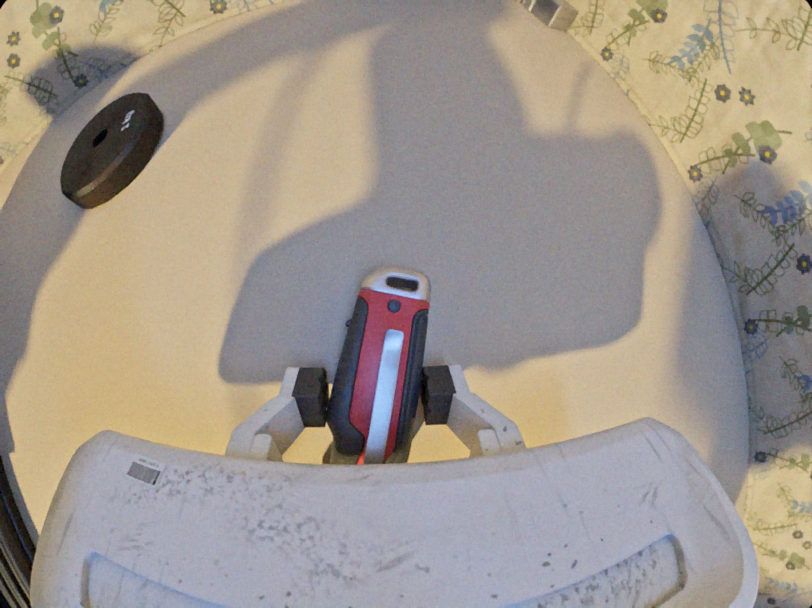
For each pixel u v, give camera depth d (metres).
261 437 0.074
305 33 0.160
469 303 0.134
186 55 0.144
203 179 0.128
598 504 0.050
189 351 0.112
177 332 0.112
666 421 0.140
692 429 0.143
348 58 0.157
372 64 0.158
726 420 0.152
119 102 0.106
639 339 0.147
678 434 0.062
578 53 0.211
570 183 0.160
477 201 0.146
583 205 0.158
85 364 0.098
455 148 0.151
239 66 0.146
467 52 0.175
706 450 0.143
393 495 0.056
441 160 0.148
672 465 0.054
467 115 0.158
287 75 0.148
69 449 0.085
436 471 0.062
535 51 0.193
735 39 0.064
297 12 0.167
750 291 0.153
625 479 0.054
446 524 0.050
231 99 0.140
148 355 0.108
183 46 0.146
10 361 0.080
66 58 0.076
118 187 0.112
